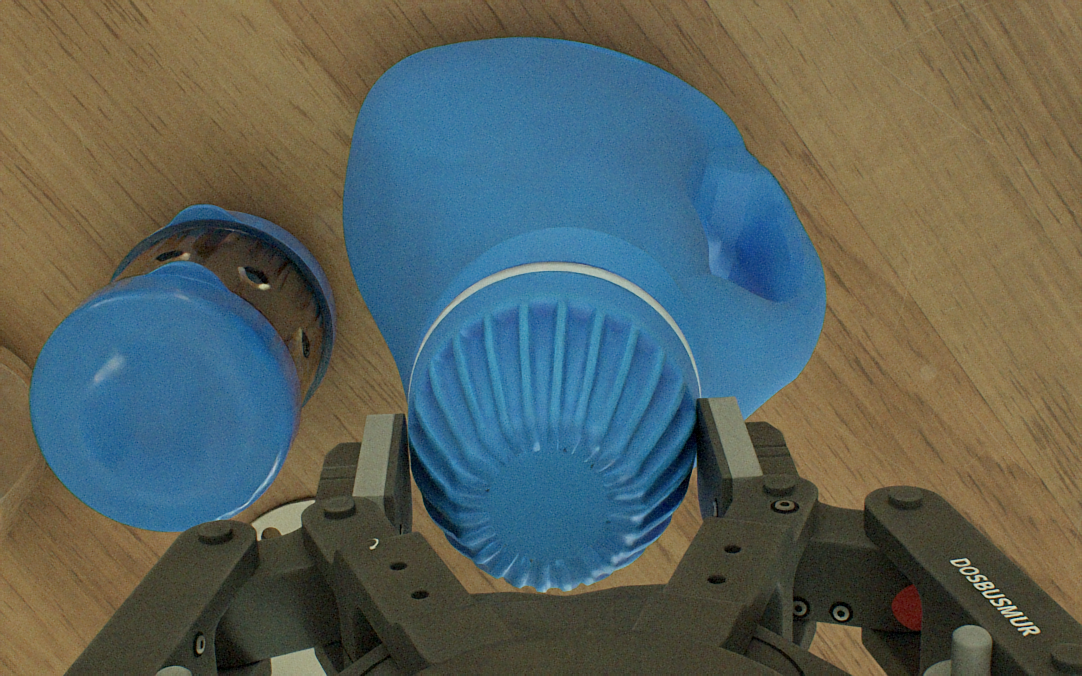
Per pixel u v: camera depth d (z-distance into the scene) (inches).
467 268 12.59
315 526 10.07
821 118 20.90
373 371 22.22
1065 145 20.91
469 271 12.56
